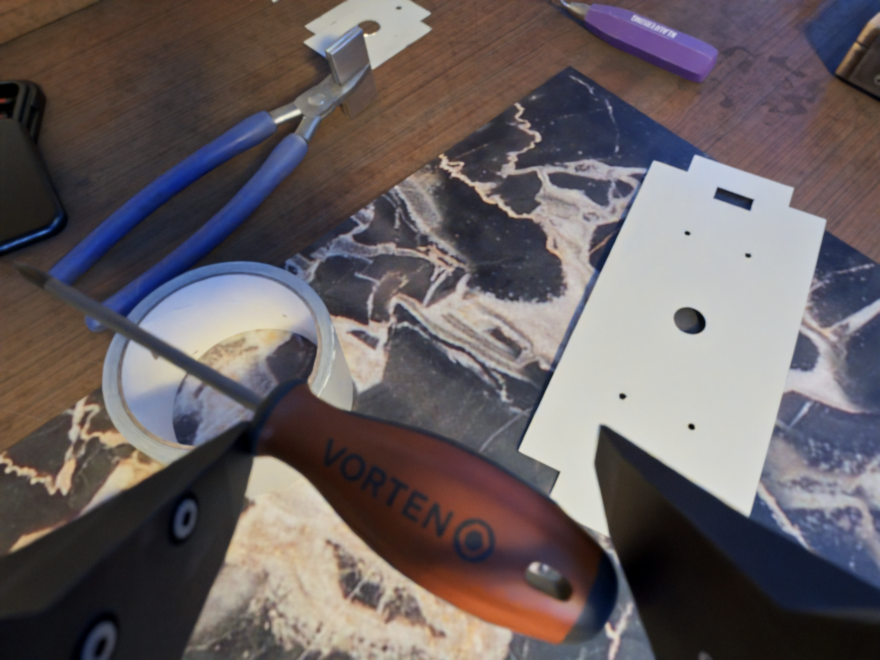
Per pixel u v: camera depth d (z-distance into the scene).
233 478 0.112
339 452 0.112
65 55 0.486
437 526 0.104
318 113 0.414
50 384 0.349
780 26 0.511
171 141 0.442
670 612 0.095
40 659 0.067
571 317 0.371
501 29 0.507
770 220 0.405
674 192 0.416
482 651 0.284
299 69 0.481
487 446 0.331
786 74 0.482
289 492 0.319
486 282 0.383
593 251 0.396
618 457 0.112
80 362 0.356
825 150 0.442
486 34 0.504
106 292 0.379
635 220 0.402
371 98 0.457
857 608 0.071
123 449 0.329
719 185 0.421
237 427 0.117
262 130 0.410
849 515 0.315
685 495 0.096
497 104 0.464
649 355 0.353
